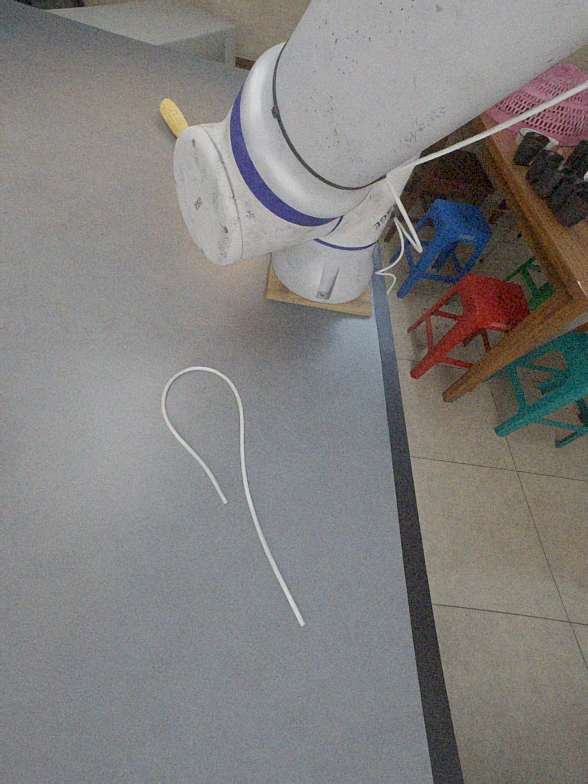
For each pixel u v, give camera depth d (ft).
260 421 1.633
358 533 1.432
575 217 3.618
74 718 1.029
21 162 2.383
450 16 0.558
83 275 1.933
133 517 1.323
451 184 6.142
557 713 3.436
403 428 1.757
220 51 5.388
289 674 1.154
